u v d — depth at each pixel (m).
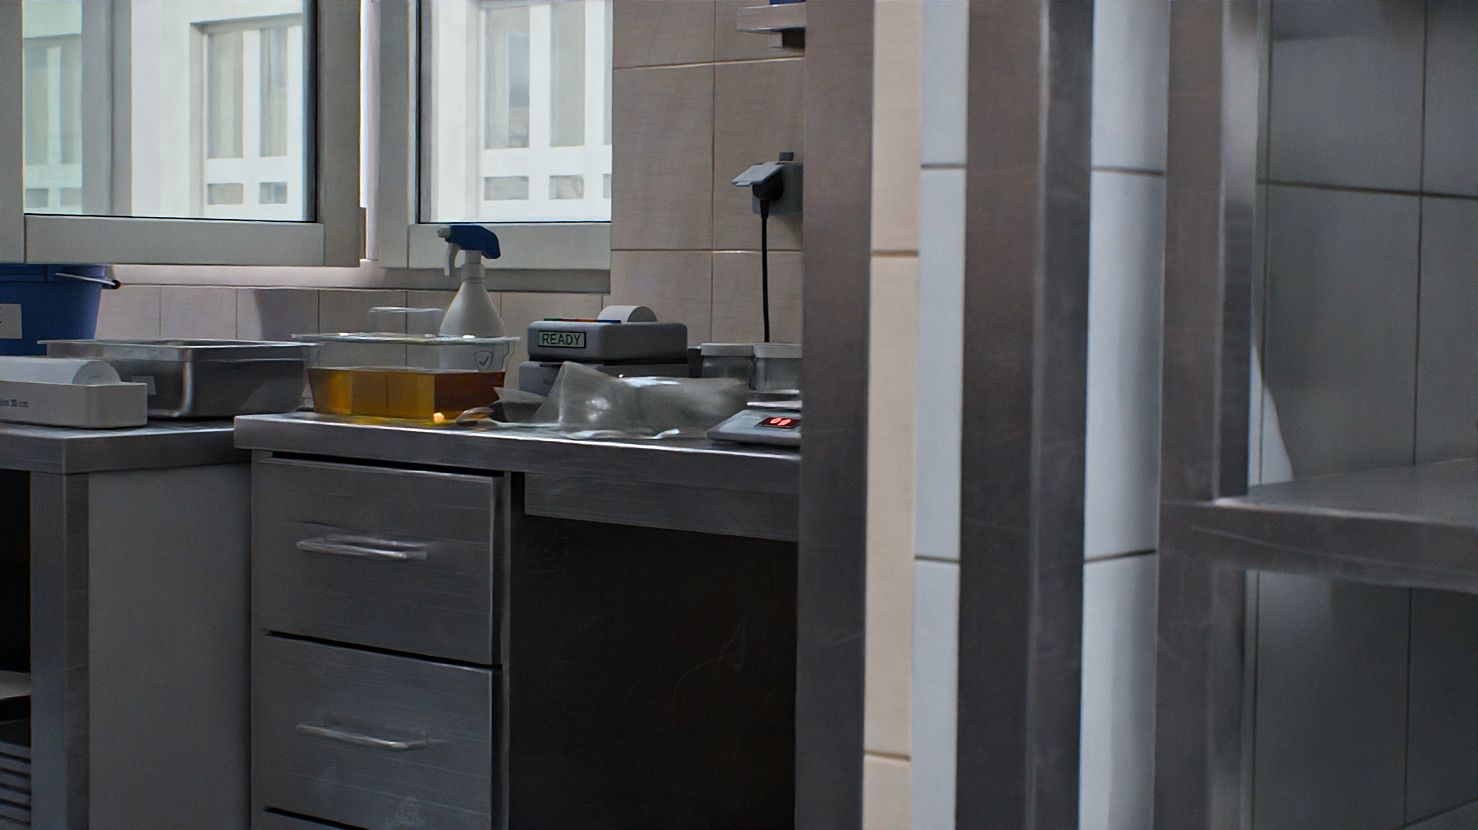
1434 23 1.556
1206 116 1.228
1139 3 1.283
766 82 3.397
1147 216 1.298
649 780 2.944
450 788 2.791
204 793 3.090
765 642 3.102
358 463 3.106
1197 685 1.242
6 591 3.739
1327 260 1.458
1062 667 1.249
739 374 3.384
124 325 4.371
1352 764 1.512
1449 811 1.628
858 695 1.301
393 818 2.856
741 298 3.439
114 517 2.968
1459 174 1.595
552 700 2.810
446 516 2.781
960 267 1.252
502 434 2.729
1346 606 1.497
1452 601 1.615
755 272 3.421
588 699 2.856
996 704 1.244
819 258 1.308
